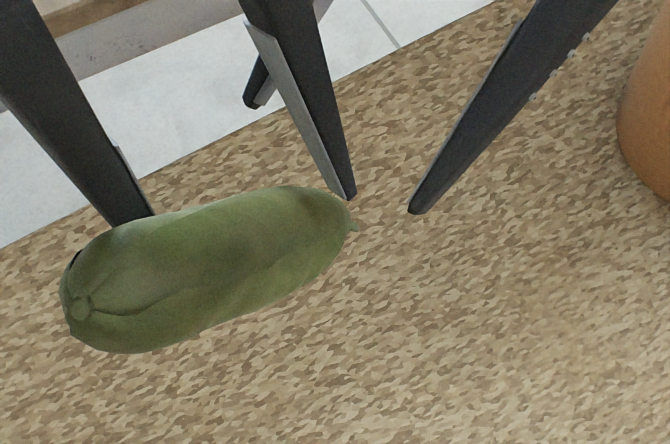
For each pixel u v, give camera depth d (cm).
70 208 168.6
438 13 180.6
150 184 67.0
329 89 52.9
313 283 65.3
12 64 46.8
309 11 51.3
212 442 62.2
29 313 64.3
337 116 53.5
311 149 54.8
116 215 50.8
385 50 178.3
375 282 65.4
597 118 69.1
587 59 70.3
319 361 63.8
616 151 68.4
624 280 65.8
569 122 68.9
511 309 65.0
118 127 173.0
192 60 177.0
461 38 70.6
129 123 173.3
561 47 51.9
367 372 63.7
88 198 50.8
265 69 54.3
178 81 175.7
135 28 69.5
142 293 43.8
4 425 62.2
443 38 70.6
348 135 68.3
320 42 52.0
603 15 52.9
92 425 62.4
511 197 67.3
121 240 44.6
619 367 64.1
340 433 62.5
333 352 64.0
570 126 68.8
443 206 67.0
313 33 51.7
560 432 62.8
